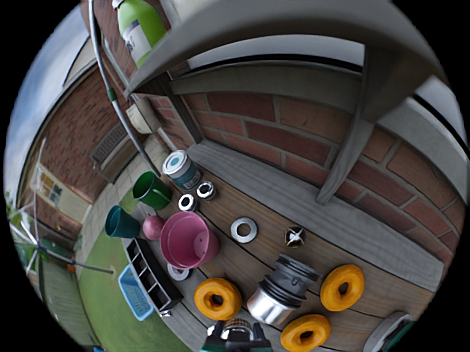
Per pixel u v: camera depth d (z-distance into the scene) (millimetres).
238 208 322
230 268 242
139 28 65
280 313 115
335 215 242
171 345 419
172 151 2076
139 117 635
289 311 118
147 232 270
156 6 119
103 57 577
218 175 399
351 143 121
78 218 1722
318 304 143
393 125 71
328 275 164
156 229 280
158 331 531
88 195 1959
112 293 796
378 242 161
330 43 107
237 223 289
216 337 73
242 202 329
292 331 105
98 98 1476
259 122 288
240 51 226
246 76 171
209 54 273
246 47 209
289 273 149
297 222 264
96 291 764
